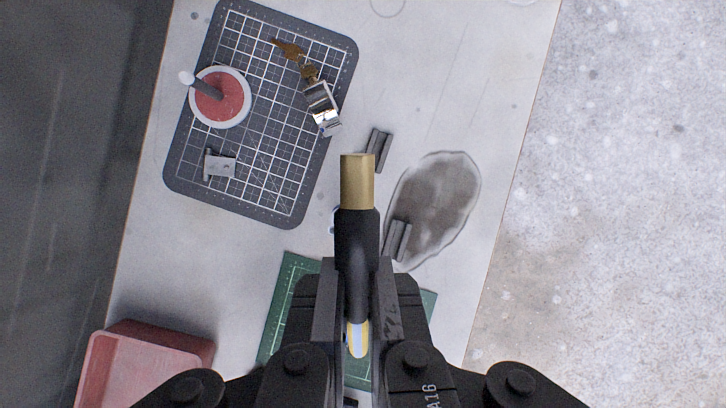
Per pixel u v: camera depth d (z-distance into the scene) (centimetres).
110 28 48.0
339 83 54.8
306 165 55.5
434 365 7.2
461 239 56.6
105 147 52.4
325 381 6.8
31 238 44.2
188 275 56.5
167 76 54.8
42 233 45.6
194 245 56.3
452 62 55.0
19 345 46.3
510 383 6.7
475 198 56.3
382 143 55.0
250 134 55.2
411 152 55.8
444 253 56.7
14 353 45.9
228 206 55.7
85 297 56.0
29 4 37.3
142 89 57.0
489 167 56.0
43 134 42.4
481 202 56.3
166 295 56.7
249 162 55.4
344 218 9.7
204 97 53.9
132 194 55.8
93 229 54.0
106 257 58.5
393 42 54.8
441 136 55.7
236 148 55.3
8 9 35.5
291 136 55.2
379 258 10.9
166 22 58.7
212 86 53.8
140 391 57.1
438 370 7.1
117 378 57.0
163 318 56.9
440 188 56.1
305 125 55.2
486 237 56.6
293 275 56.3
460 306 57.2
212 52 54.4
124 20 50.0
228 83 53.8
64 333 53.5
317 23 54.5
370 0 54.4
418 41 54.8
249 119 55.0
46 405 53.5
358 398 57.9
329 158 55.7
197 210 56.0
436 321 57.3
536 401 6.5
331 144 55.6
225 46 54.4
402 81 55.1
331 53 54.6
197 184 55.5
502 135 55.7
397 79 55.1
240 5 54.0
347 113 55.3
